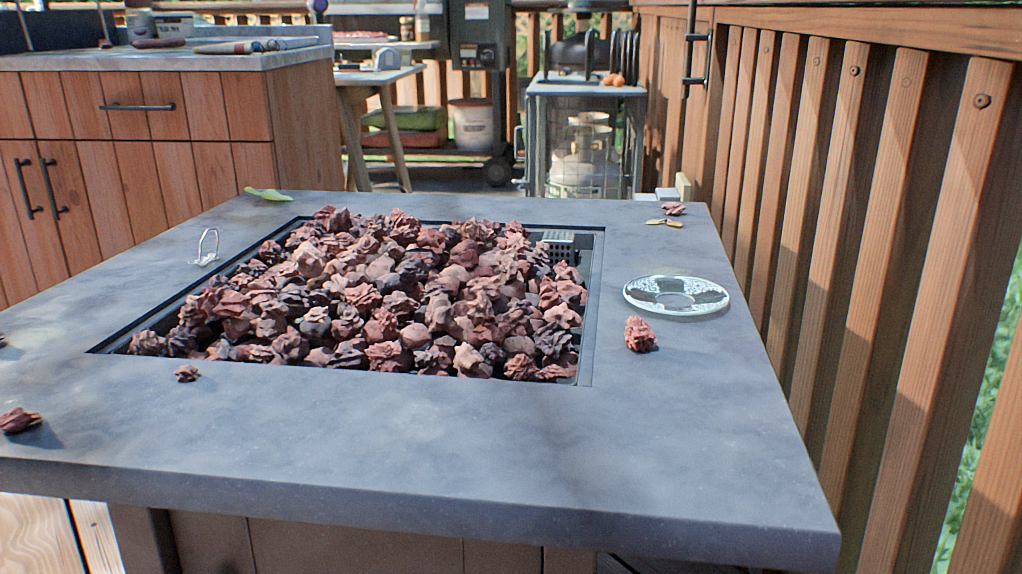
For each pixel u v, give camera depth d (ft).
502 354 2.227
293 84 5.450
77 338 2.323
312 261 2.531
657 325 2.386
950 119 2.355
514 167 15.070
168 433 1.799
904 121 2.318
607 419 1.846
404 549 2.373
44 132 5.215
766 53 4.032
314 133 5.912
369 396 1.964
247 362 2.423
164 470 1.655
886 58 2.700
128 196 5.339
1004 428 1.704
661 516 1.494
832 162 2.894
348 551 2.413
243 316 2.480
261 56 4.852
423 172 14.676
